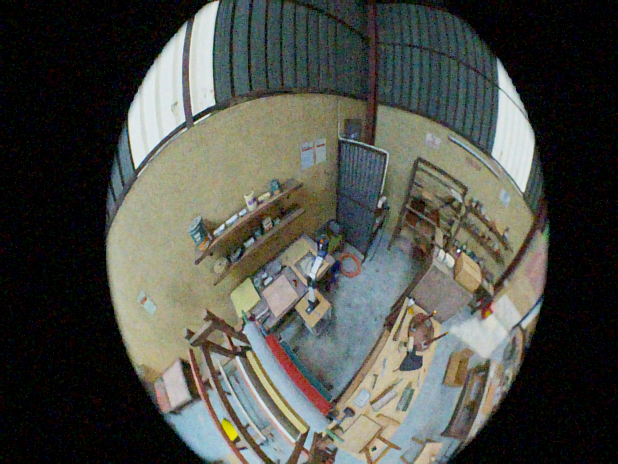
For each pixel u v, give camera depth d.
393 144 2.222
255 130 0.979
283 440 0.644
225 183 0.970
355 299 2.218
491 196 0.951
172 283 0.665
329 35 0.839
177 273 0.721
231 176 0.994
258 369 0.645
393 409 0.588
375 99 1.948
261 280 1.618
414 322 1.119
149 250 0.371
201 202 0.824
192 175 0.663
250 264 1.579
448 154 1.458
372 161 1.688
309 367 1.513
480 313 1.370
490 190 0.941
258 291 1.510
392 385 0.760
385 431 0.439
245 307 1.312
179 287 0.755
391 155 2.374
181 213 0.667
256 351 0.557
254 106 0.844
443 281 0.903
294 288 1.570
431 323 1.059
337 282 2.444
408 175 2.294
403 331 1.100
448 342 1.360
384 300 2.160
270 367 0.508
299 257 1.838
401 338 1.056
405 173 2.325
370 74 1.561
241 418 0.719
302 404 0.395
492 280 1.109
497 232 0.892
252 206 1.162
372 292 2.281
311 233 2.390
